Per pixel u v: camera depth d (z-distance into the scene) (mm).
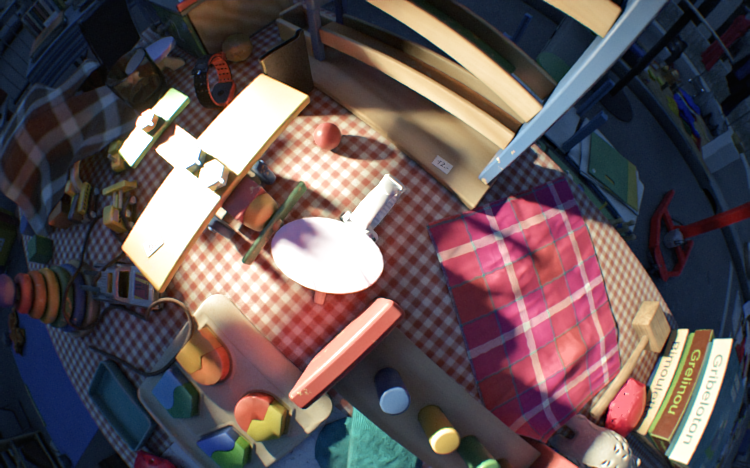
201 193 212
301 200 294
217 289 268
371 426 221
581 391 233
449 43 182
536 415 229
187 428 214
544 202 298
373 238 243
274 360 236
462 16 187
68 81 259
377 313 154
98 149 266
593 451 149
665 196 1093
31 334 818
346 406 240
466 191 287
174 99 241
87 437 700
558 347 252
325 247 225
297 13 322
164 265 195
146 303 225
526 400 236
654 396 195
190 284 268
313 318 263
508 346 254
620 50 85
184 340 236
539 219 292
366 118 309
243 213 218
